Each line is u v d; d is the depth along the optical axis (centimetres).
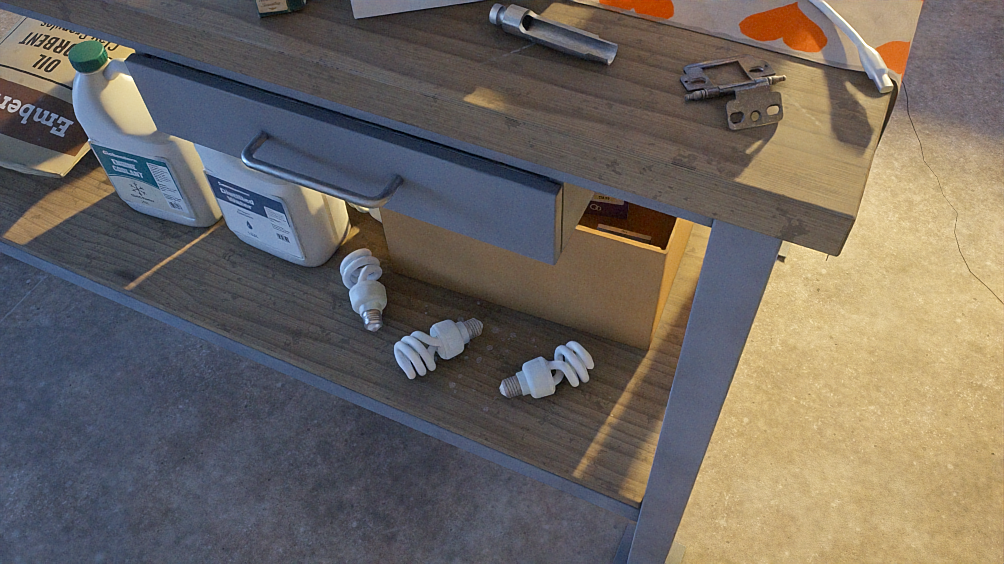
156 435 139.0
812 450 133.0
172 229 135.2
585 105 56.2
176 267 130.6
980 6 197.6
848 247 156.6
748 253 60.9
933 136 172.7
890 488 128.8
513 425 112.5
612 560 124.1
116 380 145.6
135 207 136.4
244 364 146.5
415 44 60.7
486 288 121.7
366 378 117.6
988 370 140.1
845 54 58.0
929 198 162.9
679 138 54.0
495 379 116.7
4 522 130.9
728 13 61.3
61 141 139.1
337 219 127.6
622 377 116.1
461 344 116.2
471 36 61.0
